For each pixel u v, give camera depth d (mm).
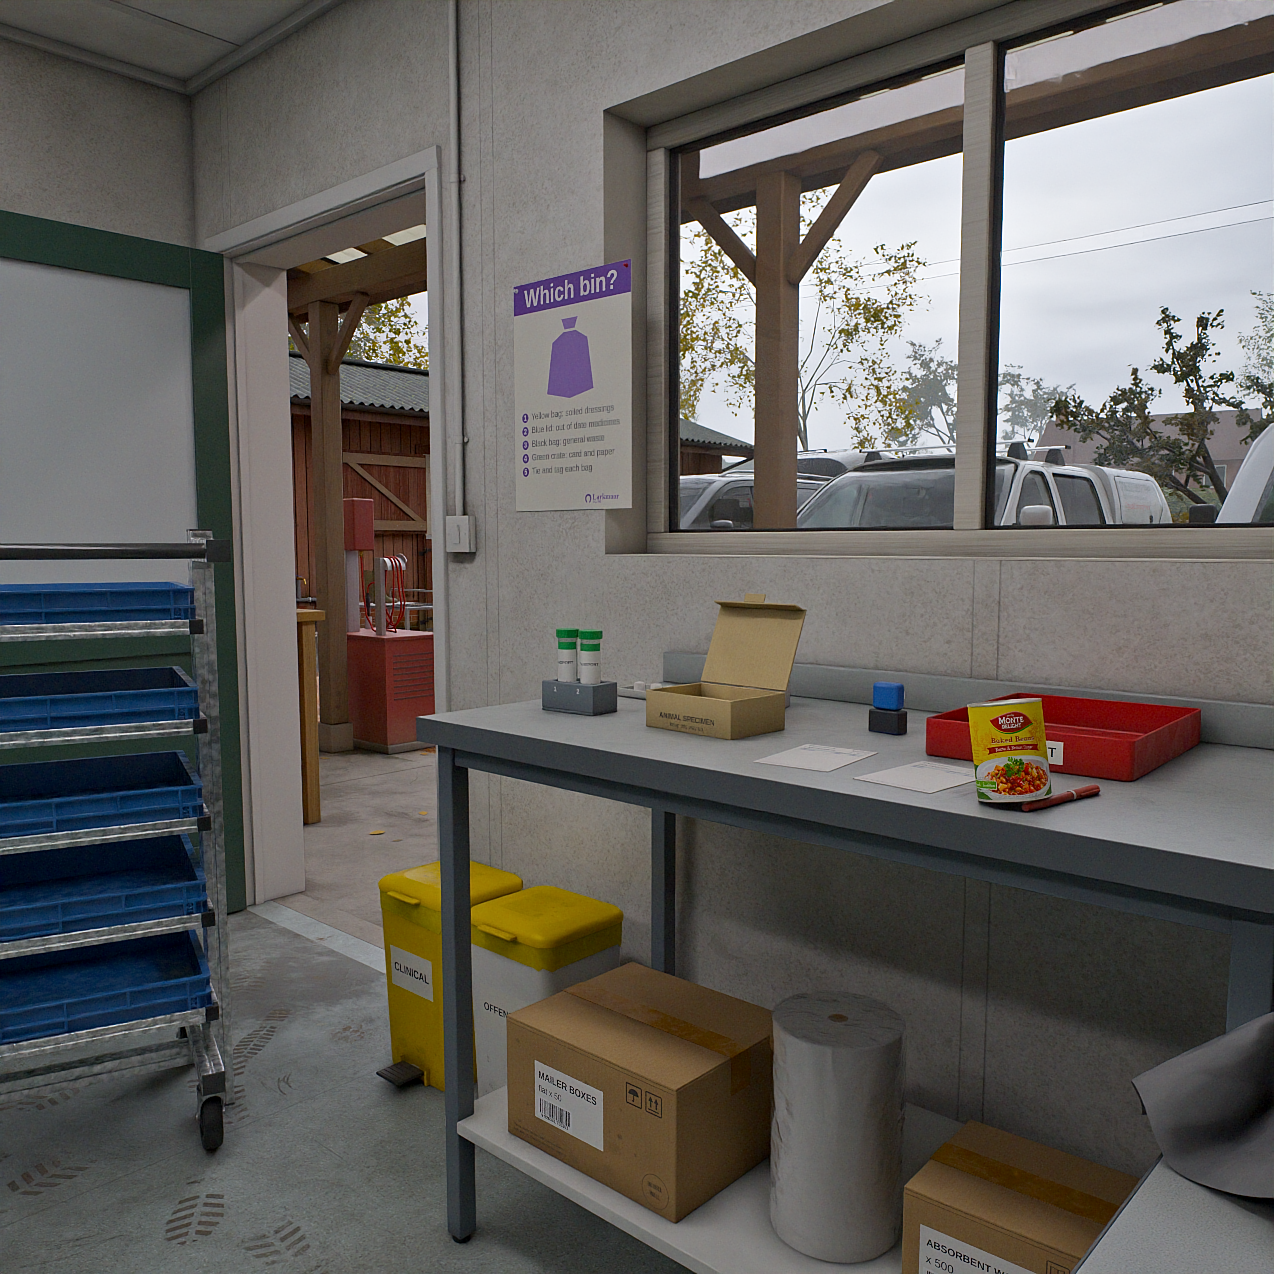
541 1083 1681
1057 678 1648
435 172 2544
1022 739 1107
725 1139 1585
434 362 2596
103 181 3173
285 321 3476
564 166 2276
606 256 2225
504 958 2117
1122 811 1111
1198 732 1469
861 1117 1407
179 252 3167
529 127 2339
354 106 2767
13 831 1871
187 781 2131
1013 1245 1230
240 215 3190
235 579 3406
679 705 1582
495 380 2472
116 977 2189
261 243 3162
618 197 2240
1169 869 967
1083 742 1273
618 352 2206
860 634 1875
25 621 1845
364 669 6137
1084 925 1646
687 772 1345
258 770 3493
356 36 2741
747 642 1676
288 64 2961
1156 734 1307
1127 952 1605
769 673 1628
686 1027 1682
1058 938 1675
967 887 1772
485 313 2480
